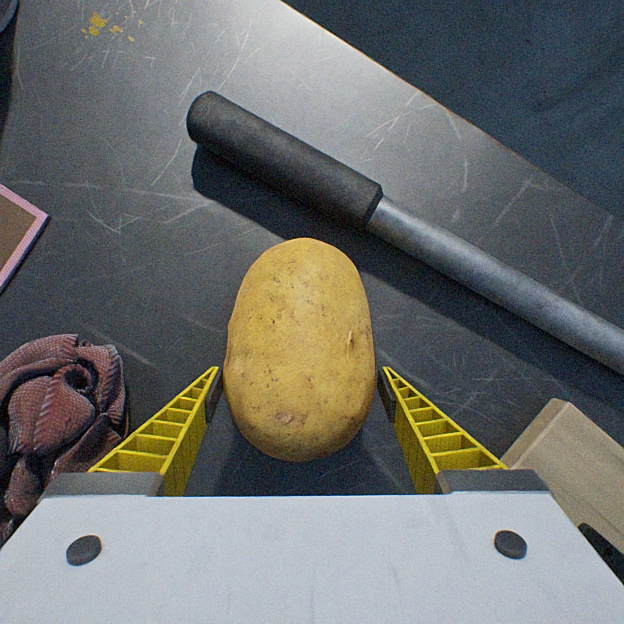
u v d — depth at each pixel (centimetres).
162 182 25.3
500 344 24.9
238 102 25.4
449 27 109.1
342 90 25.4
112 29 25.6
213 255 25.2
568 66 108.6
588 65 108.6
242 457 24.8
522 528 9.3
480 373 24.9
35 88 25.6
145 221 25.3
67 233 25.3
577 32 108.9
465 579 8.1
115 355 22.9
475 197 25.2
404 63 108.9
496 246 25.1
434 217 25.2
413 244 23.0
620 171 107.7
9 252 24.9
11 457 21.1
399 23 109.3
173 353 25.0
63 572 8.2
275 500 10.0
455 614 7.4
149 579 8.0
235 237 25.2
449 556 8.5
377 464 24.7
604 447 22.9
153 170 25.4
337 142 25.3
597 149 107.9
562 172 107.8
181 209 25.3
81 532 9.1
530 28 109.0
